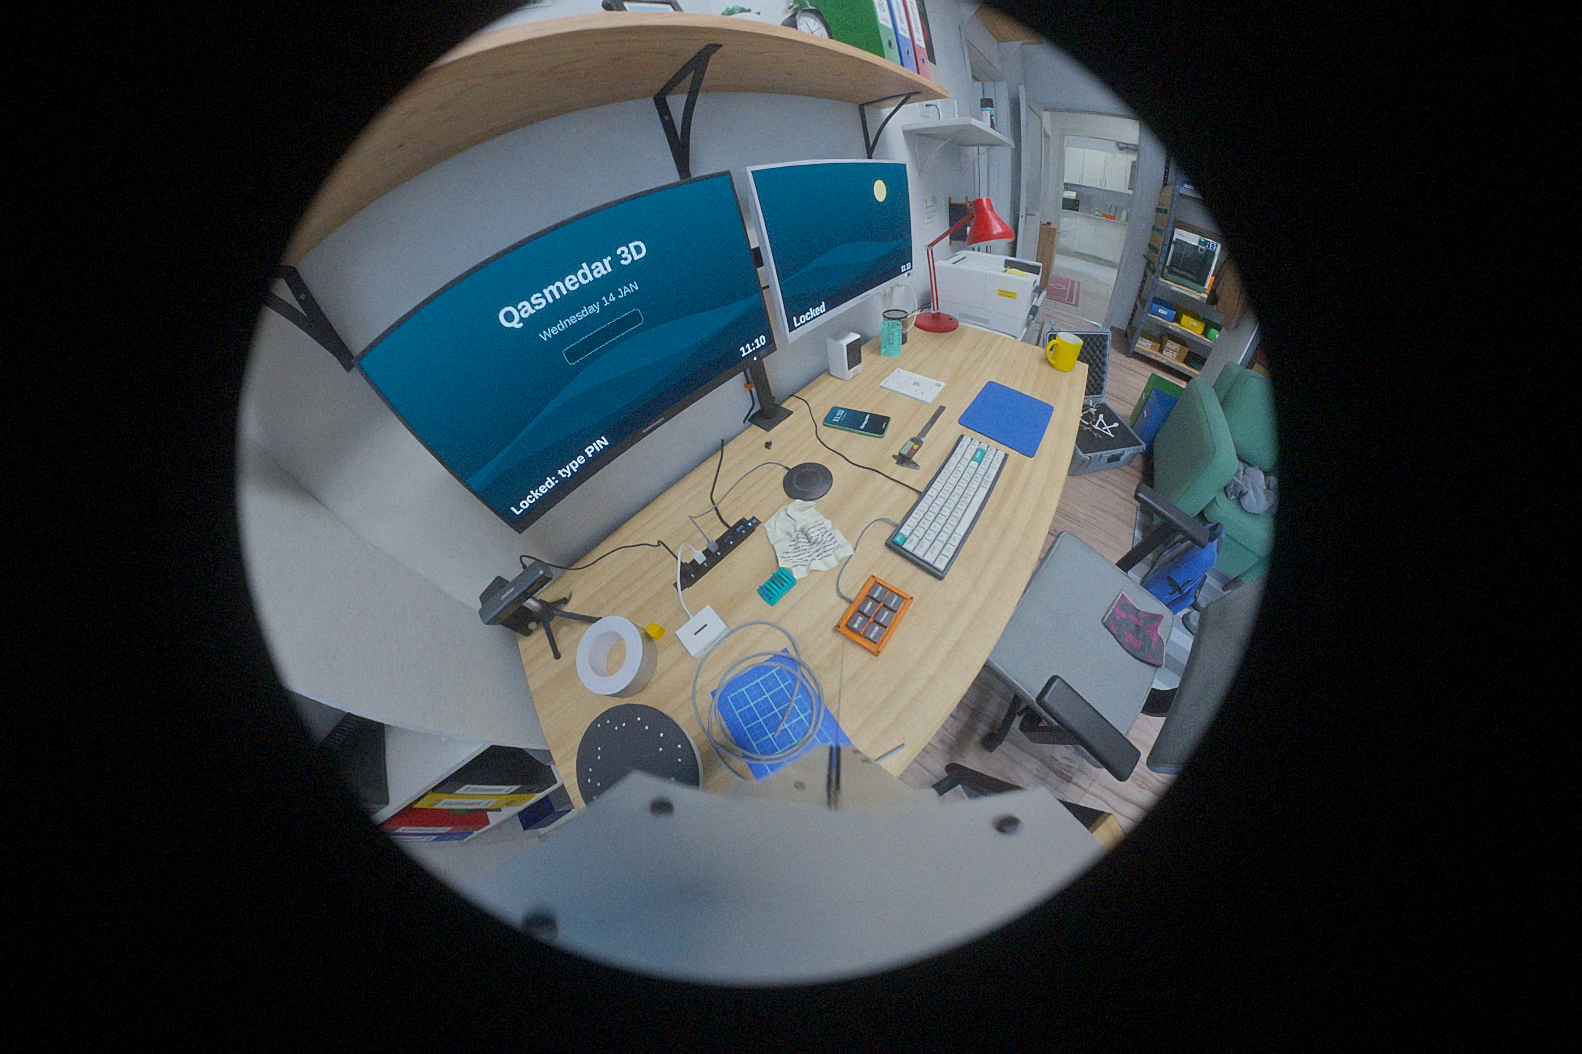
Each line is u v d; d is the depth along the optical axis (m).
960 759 0.634
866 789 0.067
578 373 0.362
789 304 0.533
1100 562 0.532
